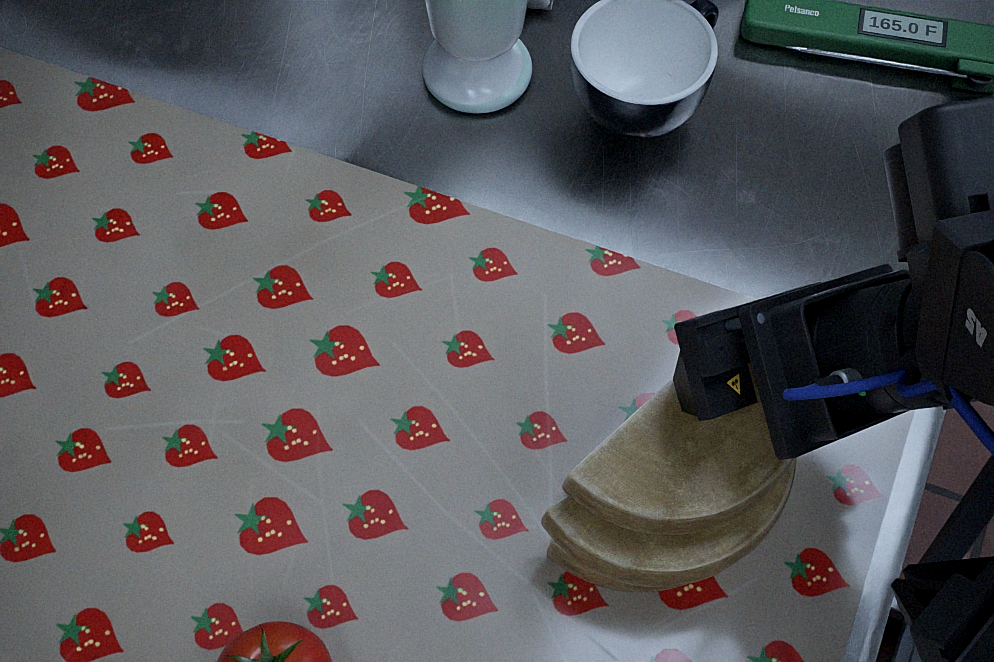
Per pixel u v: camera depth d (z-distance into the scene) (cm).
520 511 78.4
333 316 84.2
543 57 93.6
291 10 95.4
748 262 86.2
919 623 58.9
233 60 93.3
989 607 59.4
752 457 71.1
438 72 91.1
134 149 89.8
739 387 68.0
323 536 77.6
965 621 58.3
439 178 89.0
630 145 90.3
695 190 88.7
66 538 77.5
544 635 75.1
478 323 84.0
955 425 180.7
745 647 74.9
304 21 94.9
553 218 87.6
